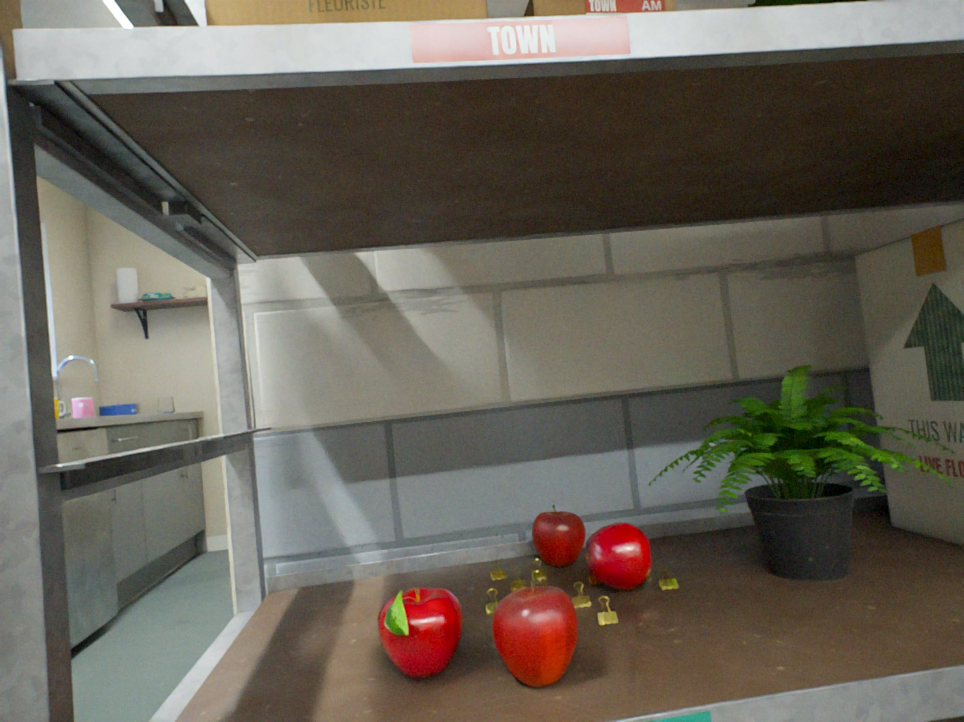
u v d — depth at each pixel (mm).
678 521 1032
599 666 588
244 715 569
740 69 528
